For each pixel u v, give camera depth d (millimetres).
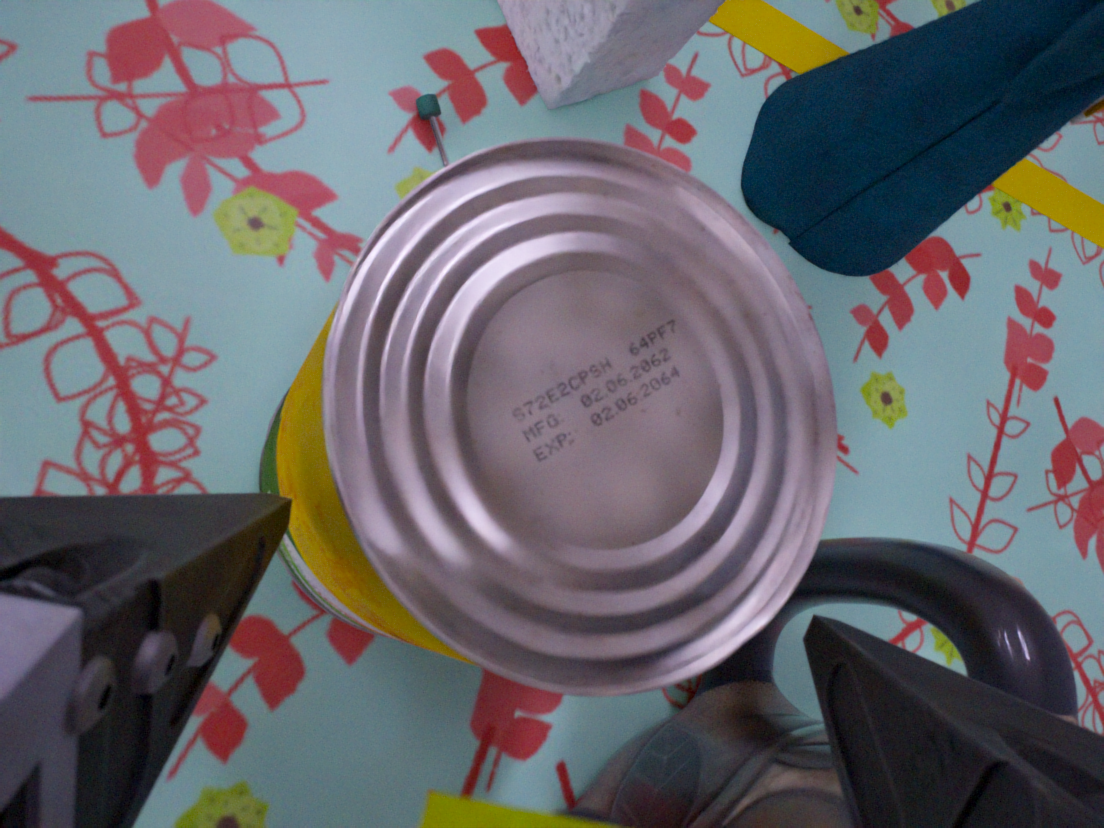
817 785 153
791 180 246
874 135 224
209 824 180
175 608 86
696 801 170
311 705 191
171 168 197
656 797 180
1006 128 210
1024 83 179
